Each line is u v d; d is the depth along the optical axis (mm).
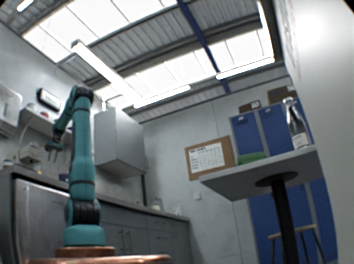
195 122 3709
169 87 10260
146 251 2228
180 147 3674
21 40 2215
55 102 2487
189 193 3411
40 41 7136
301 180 1431
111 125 2956
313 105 383
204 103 3750
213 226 3152
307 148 1007
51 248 1282
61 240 1371
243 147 2817
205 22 7809
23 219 1176
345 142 252
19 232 1122
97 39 7434
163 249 2515
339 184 325
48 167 2225
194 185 3420
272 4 411
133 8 6749
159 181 3631
